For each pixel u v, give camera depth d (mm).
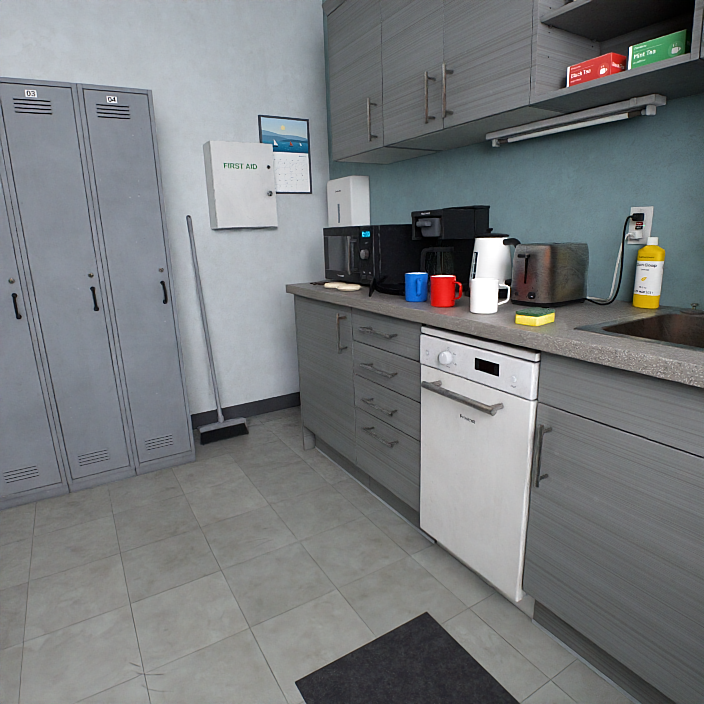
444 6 1554
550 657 1274
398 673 1241
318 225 3074
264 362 3070
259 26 2633
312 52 2821
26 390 2017
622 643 1068
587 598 1136
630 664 1057
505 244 1625
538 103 1333
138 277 2164
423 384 1455
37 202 1904
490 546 1394
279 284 3016
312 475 2314
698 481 877
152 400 2308
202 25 2482
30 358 2002
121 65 2330
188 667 1279
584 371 1054
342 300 1874
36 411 2053
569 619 1193
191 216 2657
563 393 1110
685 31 1042
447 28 1559
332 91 2237
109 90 1954
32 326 1983
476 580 1578
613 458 1024
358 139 2115
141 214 2118
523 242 1838
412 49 1721
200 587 1583
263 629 1405
